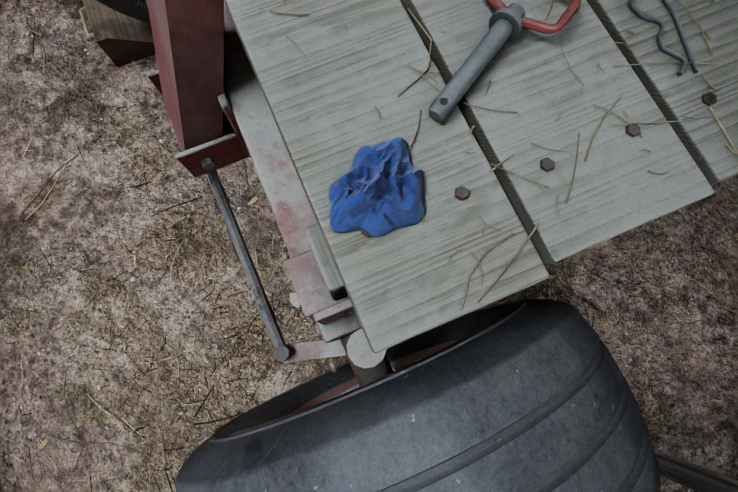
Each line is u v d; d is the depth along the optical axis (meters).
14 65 1.412
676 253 1.257
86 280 1.237
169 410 1.151
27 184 1.310
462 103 0.493
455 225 0.445
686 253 1.257
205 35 0.585
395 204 0.426
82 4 1.471
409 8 0.527
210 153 0.820
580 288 1.232
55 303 1.221
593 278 1.239
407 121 0.475
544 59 0.494
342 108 0.478
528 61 0.493
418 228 0.444
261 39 0.501
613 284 1.234
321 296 0.607
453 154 0.465
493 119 0.475
